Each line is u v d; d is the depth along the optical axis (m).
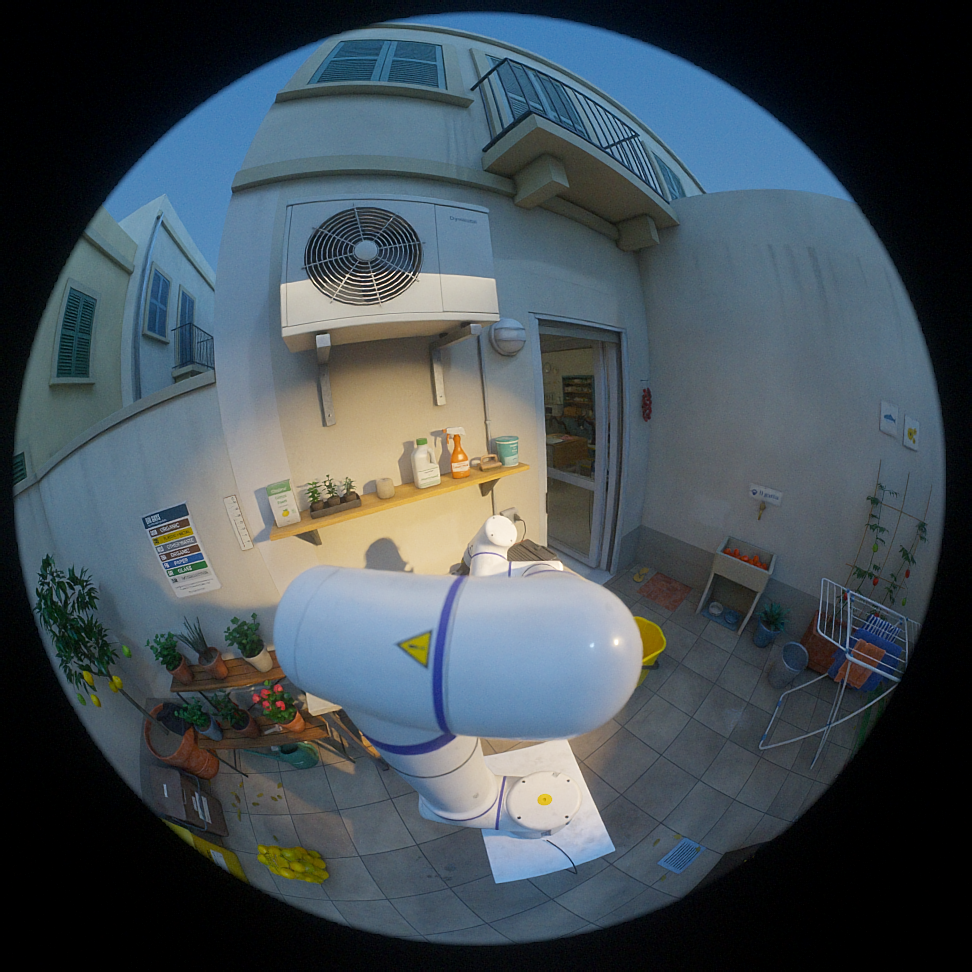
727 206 0.853
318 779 0.834
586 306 1.595
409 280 0.951
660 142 1.669
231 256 0.628
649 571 2.475
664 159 1.837
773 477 1.348
